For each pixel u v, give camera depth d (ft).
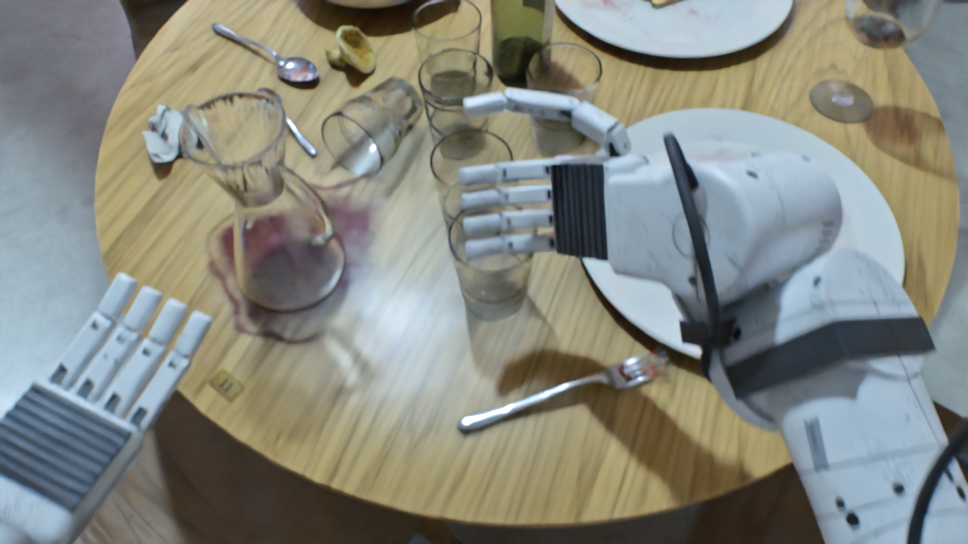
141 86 2.892
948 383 4.723
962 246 5.347
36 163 6.007
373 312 2.271
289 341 2.216
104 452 1.444
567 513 1.909
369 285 2.329
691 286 1.352
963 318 4.999
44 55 6.805
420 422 2.061
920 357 1.247
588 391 2.106
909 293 2.273
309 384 2.135
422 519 2.884
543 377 2.134
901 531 1.100
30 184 5.874
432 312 2.267
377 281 2.337
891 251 2.298
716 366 1.402
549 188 1.883
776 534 2.761
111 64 6.705
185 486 2.961
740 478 1.951
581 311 2.259
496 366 2.157
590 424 2.048
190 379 2.151
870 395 1.172
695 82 2.841
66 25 7.058
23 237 5.563
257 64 2.952
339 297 2.303
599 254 1.730
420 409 2.084
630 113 2.749
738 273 1.257
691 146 2.614
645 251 1.429
